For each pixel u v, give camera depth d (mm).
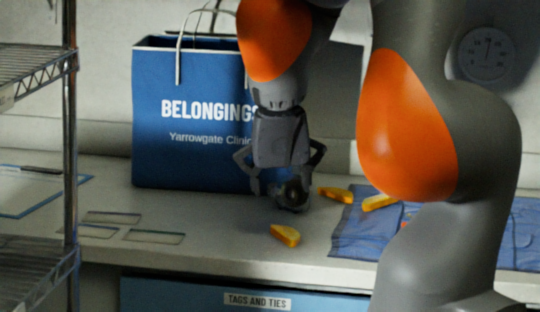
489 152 1569
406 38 1589
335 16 1983
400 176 1553
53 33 2662
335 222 2272
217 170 2416
